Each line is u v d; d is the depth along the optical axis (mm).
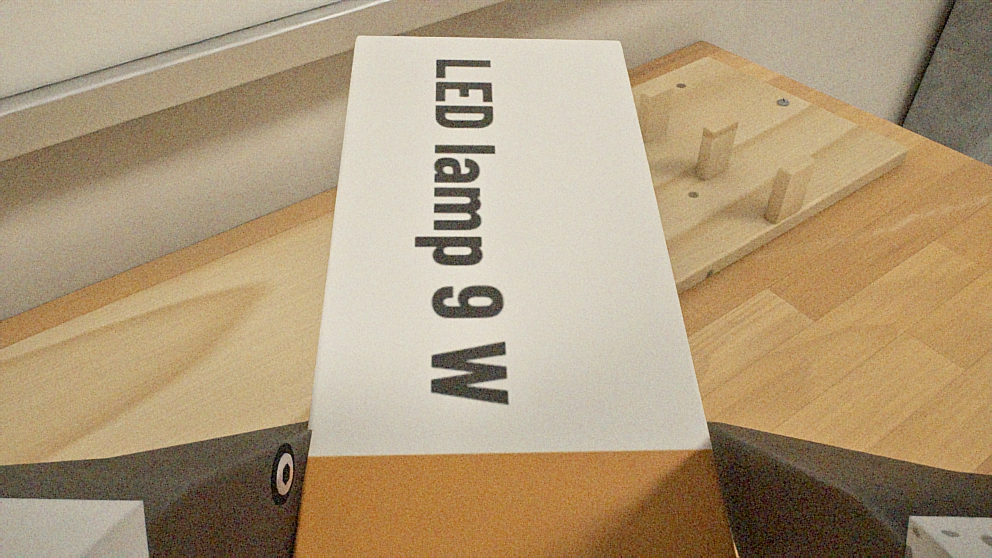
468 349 112
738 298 327
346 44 326
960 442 264
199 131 352
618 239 127
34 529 53
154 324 322
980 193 375
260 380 292
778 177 332
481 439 104
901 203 373
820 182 372
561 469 102
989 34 715
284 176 396
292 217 397
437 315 116
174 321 322
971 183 382
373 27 329
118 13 275
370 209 128
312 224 371
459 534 96
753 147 401
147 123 335
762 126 417
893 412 275
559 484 100
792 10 586
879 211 369
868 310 317
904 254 343
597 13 461
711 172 378
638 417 107
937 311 314
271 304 327
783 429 273
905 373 289
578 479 101
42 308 352
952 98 774
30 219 329
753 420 277
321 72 372
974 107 758
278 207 405
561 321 116
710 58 487
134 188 350
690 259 333
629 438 105
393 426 104
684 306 326
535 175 135
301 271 343
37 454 271
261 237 385
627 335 115
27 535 53
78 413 285
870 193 381
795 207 349
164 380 296
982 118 767
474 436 104
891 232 356
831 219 367
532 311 117
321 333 113
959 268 333
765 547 86
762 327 313
